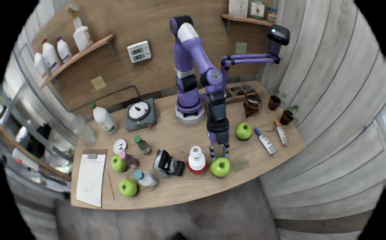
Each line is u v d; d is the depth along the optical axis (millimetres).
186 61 379
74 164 471
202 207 1072
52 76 254
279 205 815
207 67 288
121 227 874
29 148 272
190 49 288
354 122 201
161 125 620
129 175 466
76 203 335
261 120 612
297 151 486
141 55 479
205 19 434
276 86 707
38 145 307
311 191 468
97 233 738
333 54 229
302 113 539
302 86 491
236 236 843
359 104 162
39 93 308
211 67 289
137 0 280
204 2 361
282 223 729
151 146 551
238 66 705
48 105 412
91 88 511
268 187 1009
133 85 614
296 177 628
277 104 588
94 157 493
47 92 353
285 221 691
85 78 450
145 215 1005
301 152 582
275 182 890
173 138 573
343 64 197
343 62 192
